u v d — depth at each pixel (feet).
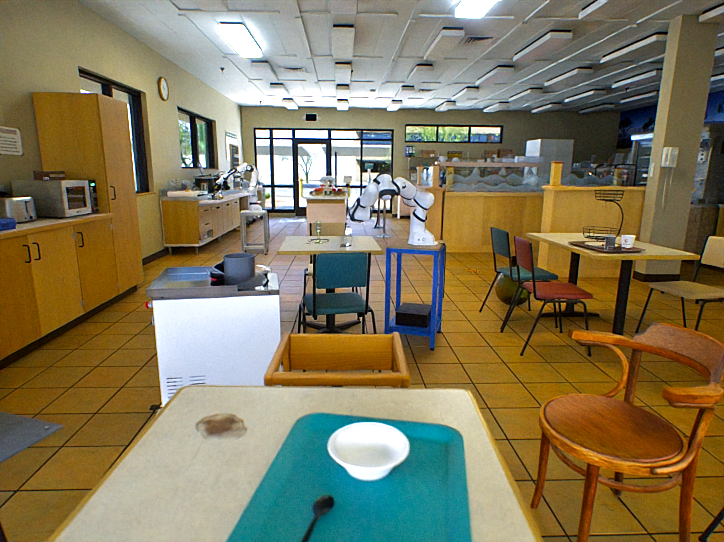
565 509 5.961
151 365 10.225
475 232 24.835
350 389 3.891
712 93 31.924
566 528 5.643
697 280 18.882
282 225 36.464
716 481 6.531
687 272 20.404
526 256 10.998
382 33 18.980
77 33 15.622
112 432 7.609
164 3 15.774
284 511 2.478
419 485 2.693
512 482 2.745
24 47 13.013
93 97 13.371
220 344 7.528
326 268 9.054
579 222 18.757
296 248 10.913
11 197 10.996
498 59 23.064
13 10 12.577
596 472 4.760
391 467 2.736
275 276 8.451
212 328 7.445
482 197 24.444
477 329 12.755
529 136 42.576
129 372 9.860
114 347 11.235
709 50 16.711
